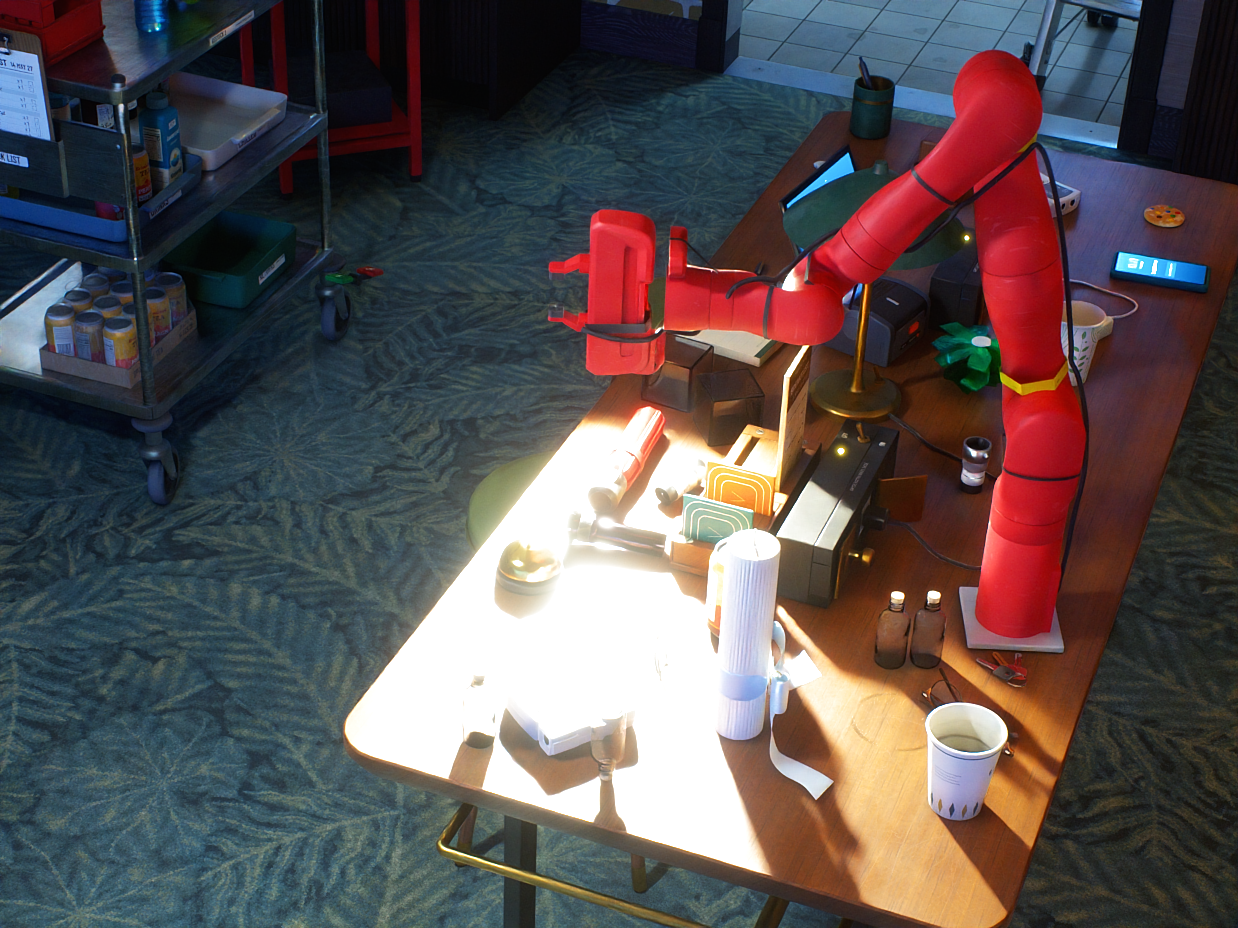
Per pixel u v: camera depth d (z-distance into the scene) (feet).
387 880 11.832
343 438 15.498
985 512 9.740
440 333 16.792
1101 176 12.700
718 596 8.756
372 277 17.498
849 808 8.074
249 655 13.408
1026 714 8.569
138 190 14.065
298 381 16.121
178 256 15.583
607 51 21.547
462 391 16.092
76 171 13.347
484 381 16.223
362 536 14.506
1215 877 12.098
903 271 11.623
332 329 16.427
